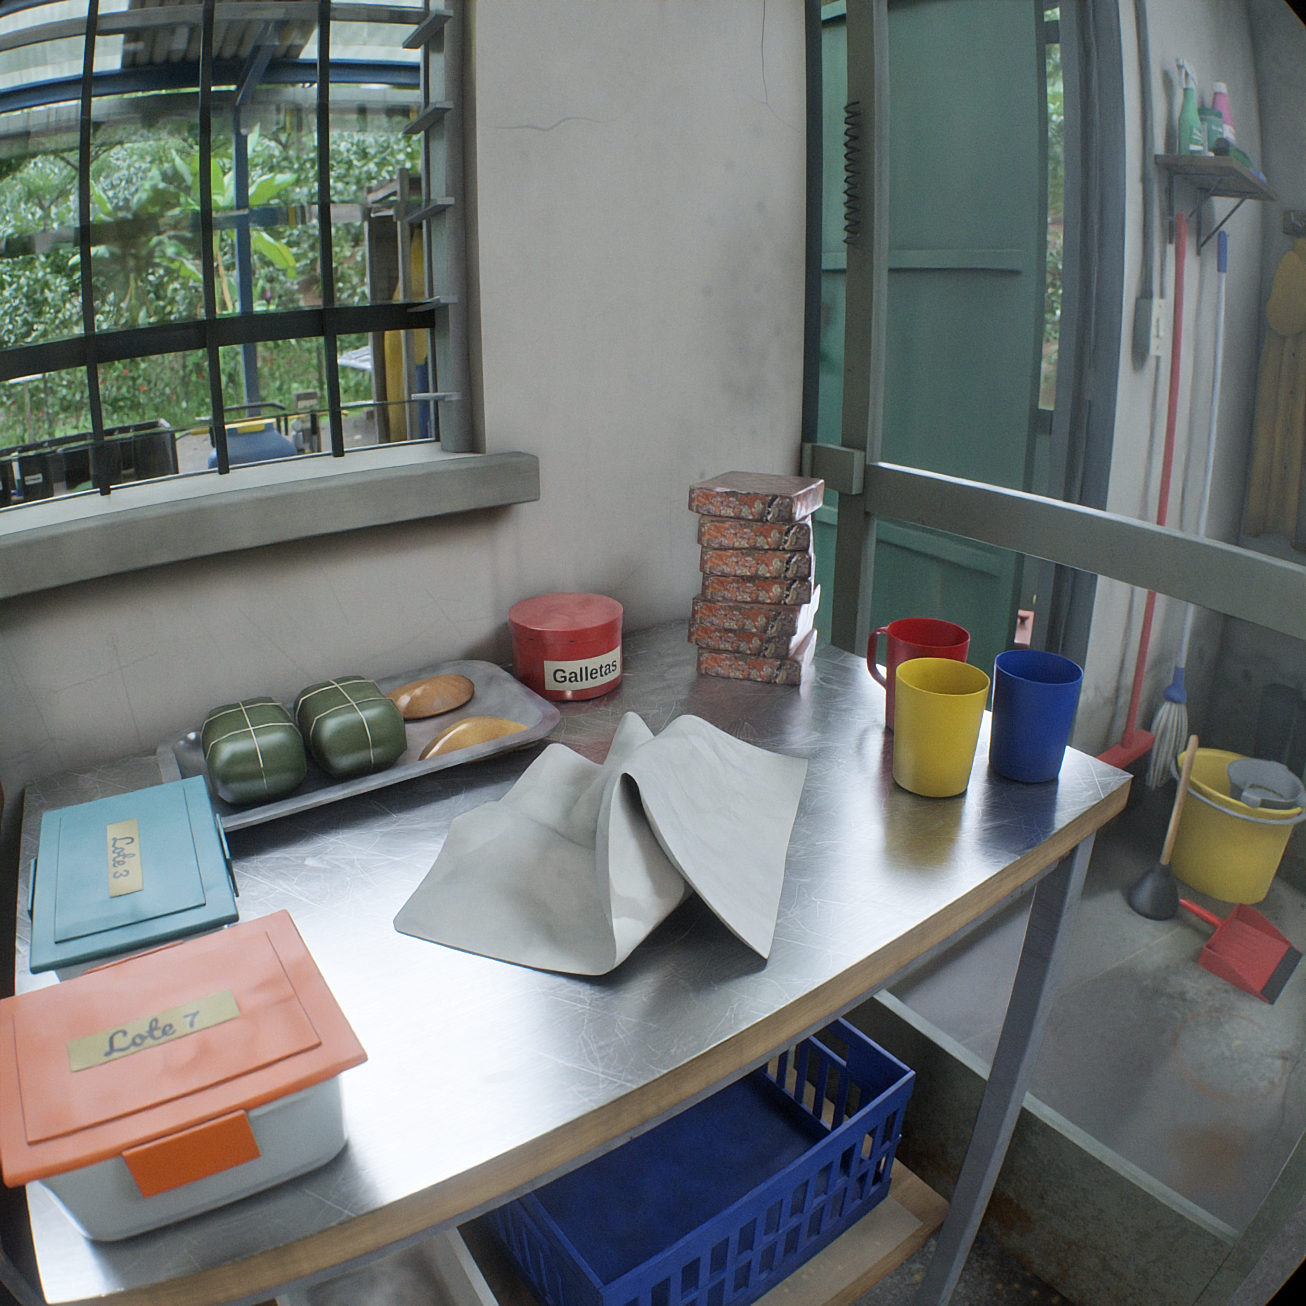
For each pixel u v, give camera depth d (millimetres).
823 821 680
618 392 1000
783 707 878
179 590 778
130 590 750
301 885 599
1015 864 623
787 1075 1211
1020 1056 819
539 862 597
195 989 388
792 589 898
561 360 948
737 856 604
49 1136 287
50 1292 271
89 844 499
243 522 753
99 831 514
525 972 522
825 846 648
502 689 878
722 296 1046
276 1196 359
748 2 947
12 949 745
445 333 913
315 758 735
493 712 862
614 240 943
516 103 833
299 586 848
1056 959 782
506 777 750
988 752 763
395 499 833
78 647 732
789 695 905
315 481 808
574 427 980
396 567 904
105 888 458
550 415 959
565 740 815
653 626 1105
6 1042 333
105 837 508
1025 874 640
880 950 541
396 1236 373
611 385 993
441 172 856
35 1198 321
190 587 784
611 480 1027
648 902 531
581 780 739
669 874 555
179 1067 340
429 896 577
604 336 970
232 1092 333
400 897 590
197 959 409
